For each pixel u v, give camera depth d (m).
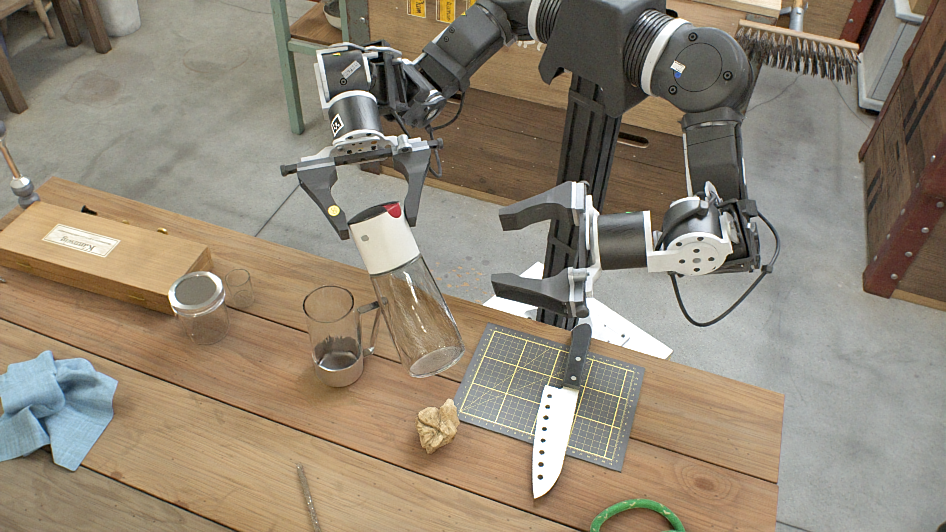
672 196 2.237
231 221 2.406
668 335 2.132
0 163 2.580
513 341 1.073
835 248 2.424
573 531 0.874
